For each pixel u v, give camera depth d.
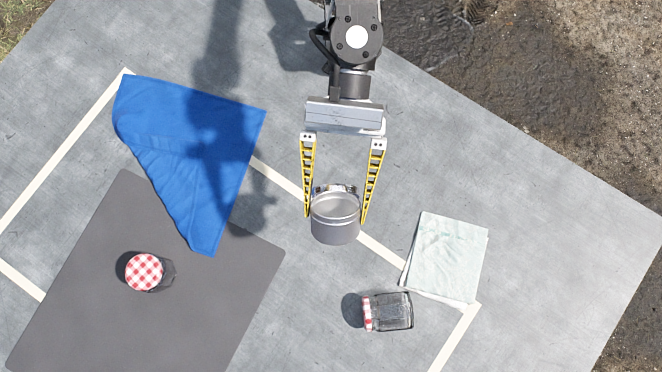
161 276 0.885
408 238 0.966
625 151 1.792
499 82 1.854
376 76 1.033
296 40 1.053
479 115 1.012
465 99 1.019
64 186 1.000
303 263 0.960
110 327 0.941
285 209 0.982
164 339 0.935
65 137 1.021
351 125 0.603
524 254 0.955
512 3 1.916
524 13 1.907
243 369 0.924
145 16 1.071
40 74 1.050
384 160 0.997
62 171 1.007
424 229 0.961
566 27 1.892
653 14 1.895
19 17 1.948
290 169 0.998
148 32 1.063
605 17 1.897
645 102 1.827
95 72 1.048
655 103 1.825
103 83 1.043
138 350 0.932
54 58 1.056
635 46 1.871
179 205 0.979
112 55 1.055
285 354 0.928
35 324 0.945
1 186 1.003
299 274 0.956
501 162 0.991
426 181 0.987
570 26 1.892
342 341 0.930
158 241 0.972
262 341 0.933
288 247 0.967
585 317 0.930
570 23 1.895
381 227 0.971
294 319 0.940
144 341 0.935
